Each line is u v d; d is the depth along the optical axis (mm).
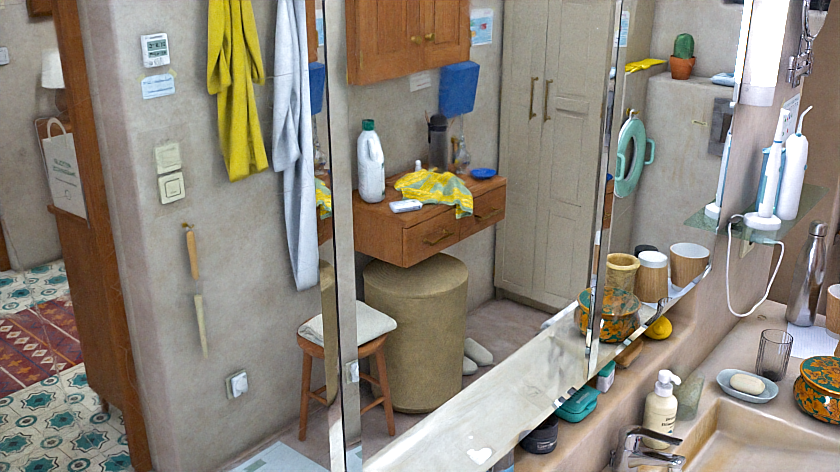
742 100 1521
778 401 1635
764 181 1608
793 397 1648
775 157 1579
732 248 1745
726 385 1681
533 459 1270
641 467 1446
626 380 1480
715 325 1792
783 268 2790
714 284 1704
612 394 1438
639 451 1393
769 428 1594
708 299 1696
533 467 1252
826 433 1533
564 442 1310
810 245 1860
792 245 2745
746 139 1629
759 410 1607
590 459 1377
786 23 1657
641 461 1384
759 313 1990
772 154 1581
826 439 1524
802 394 1583
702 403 1631
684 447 1529
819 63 2513
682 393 1666
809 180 2643
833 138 2554
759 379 1655
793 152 1626
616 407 1417
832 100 2521
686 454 1548
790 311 1925
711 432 1652
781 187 1667
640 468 1444
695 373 1737
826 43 2482
